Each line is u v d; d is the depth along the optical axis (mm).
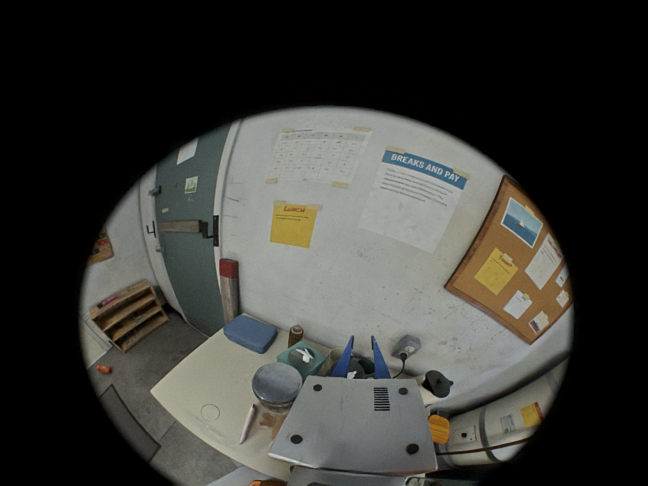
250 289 606
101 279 398
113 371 484
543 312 199
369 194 261
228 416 319
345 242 370
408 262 348
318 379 103
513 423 232
